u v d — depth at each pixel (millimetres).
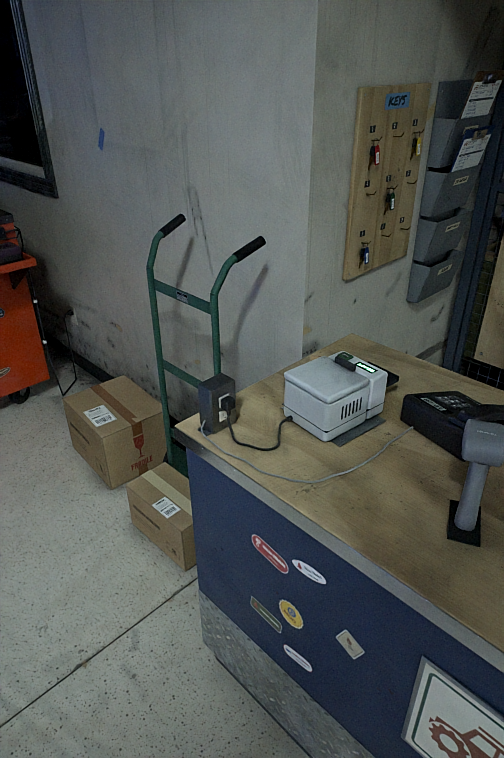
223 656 1619
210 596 1526
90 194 2550
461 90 1976
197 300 1717
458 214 2275
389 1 1546
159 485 2149
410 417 1238
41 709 1628
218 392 1189
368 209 1822
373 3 1504
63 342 3508
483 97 1921
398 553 935
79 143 2453
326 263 1795
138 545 2173
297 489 1076
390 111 1709
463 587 874
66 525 2272
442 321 2636
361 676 1104
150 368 2758
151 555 2129
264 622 1337
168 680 1699
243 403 1347
